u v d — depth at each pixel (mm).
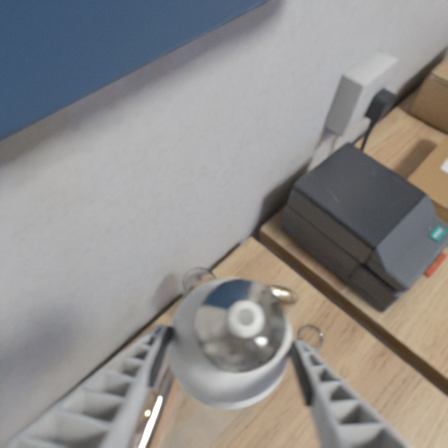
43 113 147
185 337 128
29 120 144
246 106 369
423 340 502
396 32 545
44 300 322
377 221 471
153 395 356
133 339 530
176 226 416
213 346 105
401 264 466
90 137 249
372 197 492
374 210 480
